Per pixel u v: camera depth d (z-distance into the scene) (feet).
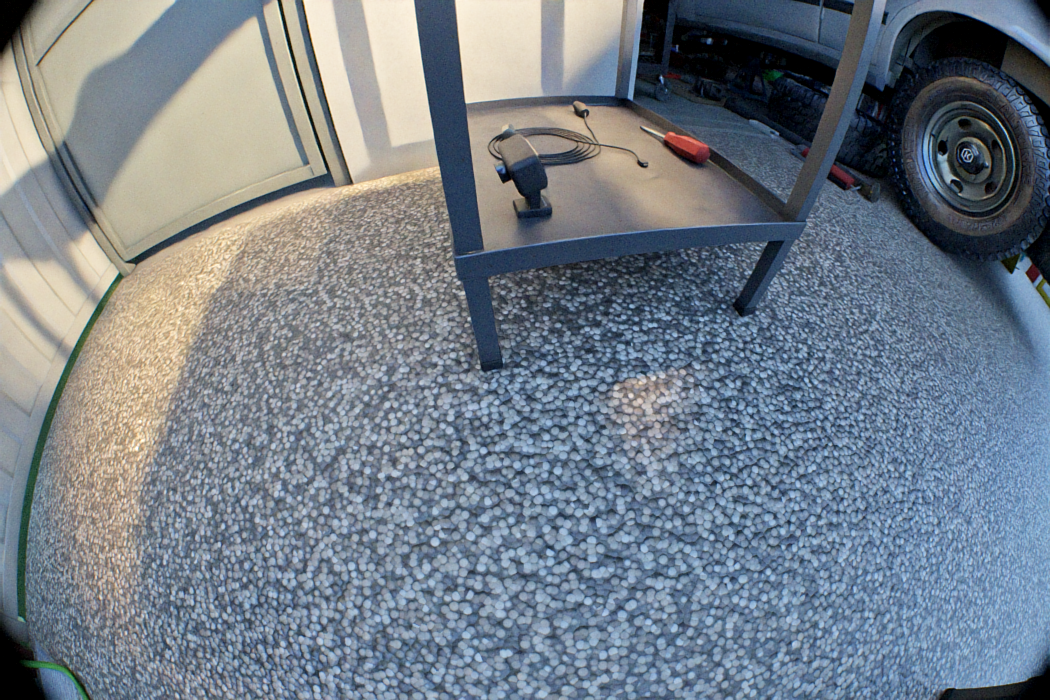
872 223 2.527
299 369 1.444
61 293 1.249
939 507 0.842
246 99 1.761
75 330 1.451
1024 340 1.486
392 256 1.951
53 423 0.996
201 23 1.053
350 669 0.703
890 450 1.093
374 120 2.272
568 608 0.882
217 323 1.654
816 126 3.641
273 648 0.689
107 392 1.274
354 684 0.669
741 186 1.459
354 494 1.101
